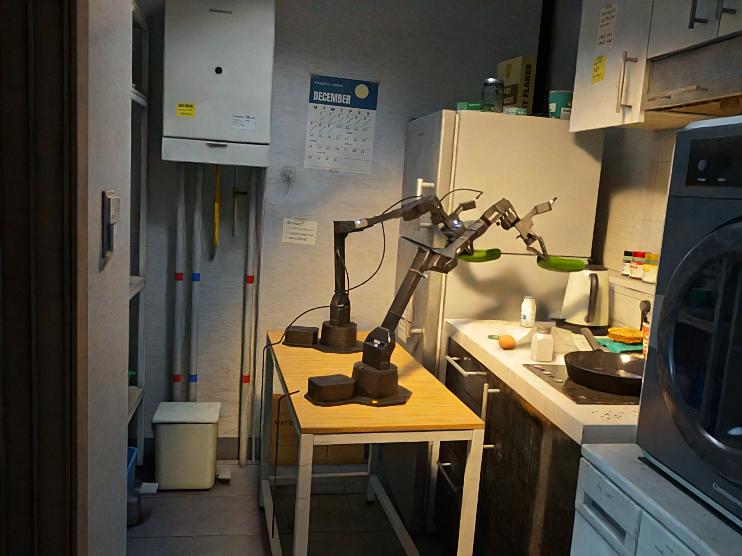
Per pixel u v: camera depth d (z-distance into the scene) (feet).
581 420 4.272
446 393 6.111
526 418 5.214
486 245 7.475
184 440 8.660
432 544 7.915
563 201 7.545
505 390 5.665
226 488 8.981
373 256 9.758
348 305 7.660
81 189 3.153
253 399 9.800
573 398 4.672
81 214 3.171
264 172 8.964
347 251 9.680
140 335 9.133
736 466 2.894
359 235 9.672
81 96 3.088
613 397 4.759
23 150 3.030
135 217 9.107
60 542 3.350
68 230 3.100
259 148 8.507
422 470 7.788
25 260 3.107
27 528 3.311
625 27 6.160
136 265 9.211
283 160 9.296
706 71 5.119
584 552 3.994
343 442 5.135
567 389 4.880
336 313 7.375
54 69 2.998
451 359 6.812
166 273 9.297
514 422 5.446
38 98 3.006
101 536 4.056
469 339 6.457
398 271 9.012
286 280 9.598
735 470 2.901
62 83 3.012
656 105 5.629
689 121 6.377
